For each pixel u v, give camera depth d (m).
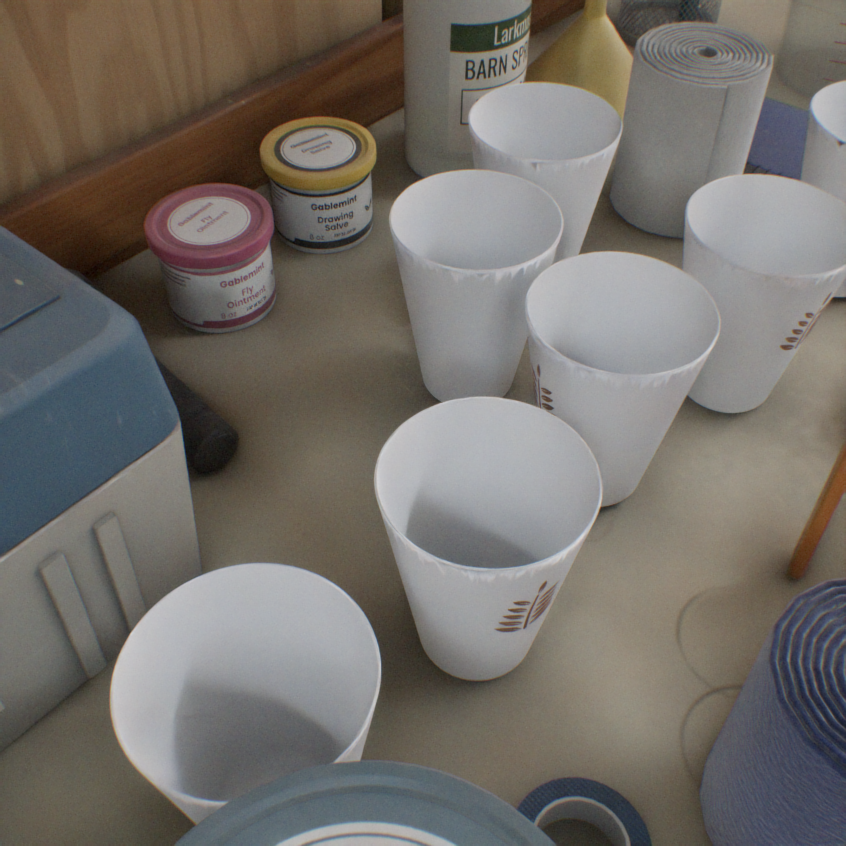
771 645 0.333
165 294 0.636
